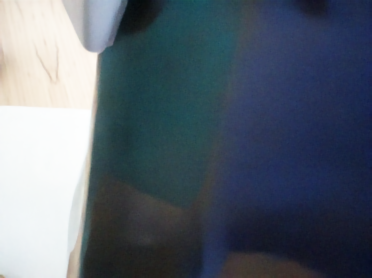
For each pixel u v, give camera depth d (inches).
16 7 15.19
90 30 3.84
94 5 3.66
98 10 3.70
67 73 14.17
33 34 14.76
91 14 3.72
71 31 14.76
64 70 14.22
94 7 3.67
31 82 14.09
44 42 14.63
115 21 3.87
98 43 3.94
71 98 13.84
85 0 3.65
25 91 13.97
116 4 3.71
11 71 14.26
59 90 13.95
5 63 14.37
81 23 3.86
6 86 14.06
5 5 15.23
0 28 14.89
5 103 13.84
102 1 3.65
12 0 15.31
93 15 3.73
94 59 14.34
